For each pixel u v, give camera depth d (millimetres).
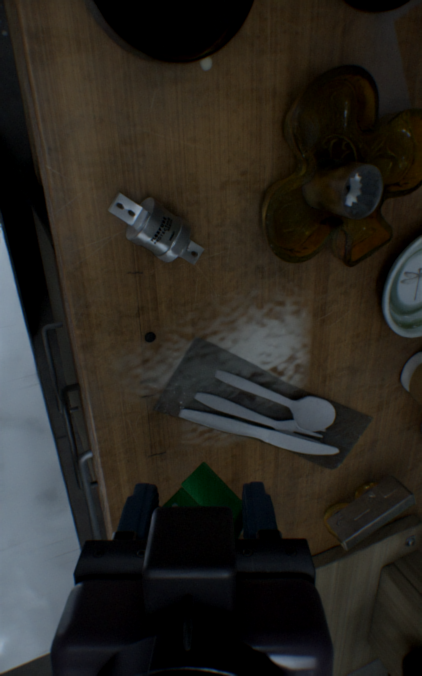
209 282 349
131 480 397
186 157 306
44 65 256
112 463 383
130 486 400
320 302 398
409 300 425
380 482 539
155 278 332
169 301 343
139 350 350
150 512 238
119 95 276
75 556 521
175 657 145
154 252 303
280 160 332
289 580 182
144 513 234
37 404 430
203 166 313
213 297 356
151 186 305
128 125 285
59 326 855
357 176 324
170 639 151
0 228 359
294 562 191
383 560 577
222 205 329
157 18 252
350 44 317
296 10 295
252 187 332
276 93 311
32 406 429
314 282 387
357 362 445
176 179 309
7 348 398
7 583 500
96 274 314
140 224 283
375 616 614
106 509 401
